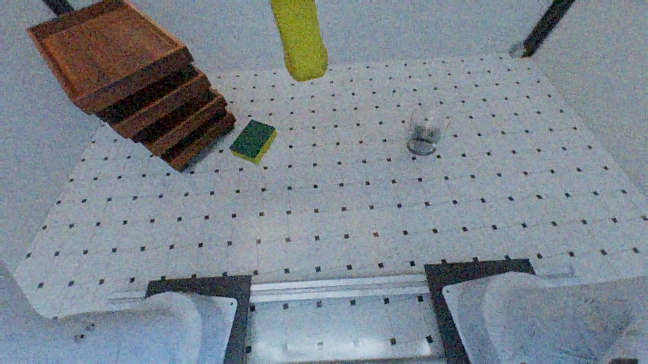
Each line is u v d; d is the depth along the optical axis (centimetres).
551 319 21.7
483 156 52.9
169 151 48.7
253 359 36.1
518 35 66.6
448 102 61.8
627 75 48.0
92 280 42.9
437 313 35.0
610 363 13.1
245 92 67.2
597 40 52.8
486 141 54.9
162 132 47.6
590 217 44.9
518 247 42.7
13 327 14.5
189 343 28.1
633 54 46.9
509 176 50.1
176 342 26.8
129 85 35.9
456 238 44.0
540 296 24.1
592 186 48.1
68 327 17.2
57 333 16.2
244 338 34.6
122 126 38.3
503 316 27.7
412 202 48.0
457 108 60.6
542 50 66.0
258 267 42.9
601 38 52.0
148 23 44.2
